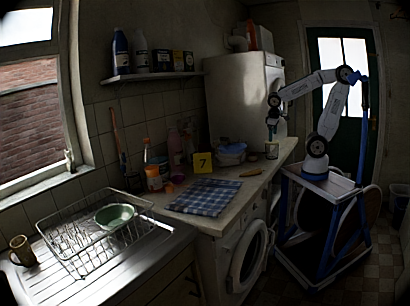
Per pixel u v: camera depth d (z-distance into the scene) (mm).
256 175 1112
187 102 1478
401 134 1717
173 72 1097
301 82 1045
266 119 1227
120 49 859
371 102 1848
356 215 1094
